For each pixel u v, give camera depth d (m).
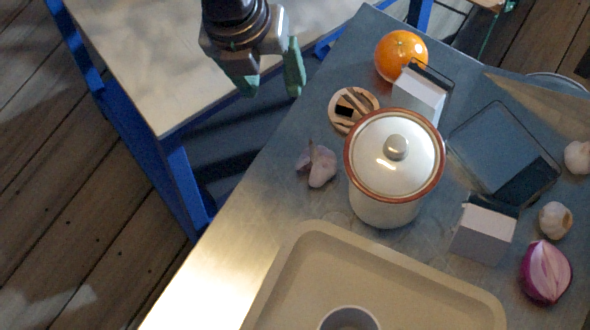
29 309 1.971
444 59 1.348
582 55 2.475
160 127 1.279
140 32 1.351
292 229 1.168
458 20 2.484
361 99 1.282
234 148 1.954
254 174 1.222
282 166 1.232
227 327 1.118
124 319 1.984
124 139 2.053
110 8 1.365
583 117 1.305
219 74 1.332
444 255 1.197
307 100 1.287
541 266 1.159
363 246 1.168
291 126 1.263
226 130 1.973
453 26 2.472
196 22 1.371
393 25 1.367
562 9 2.544
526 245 1.218
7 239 2.040
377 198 1.070
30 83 2.235
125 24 1.354
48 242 2.048
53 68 2.263
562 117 1.324
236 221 1.186
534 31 2.496
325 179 1.201
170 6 1.379
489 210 1.111
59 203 2.095
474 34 2.467
